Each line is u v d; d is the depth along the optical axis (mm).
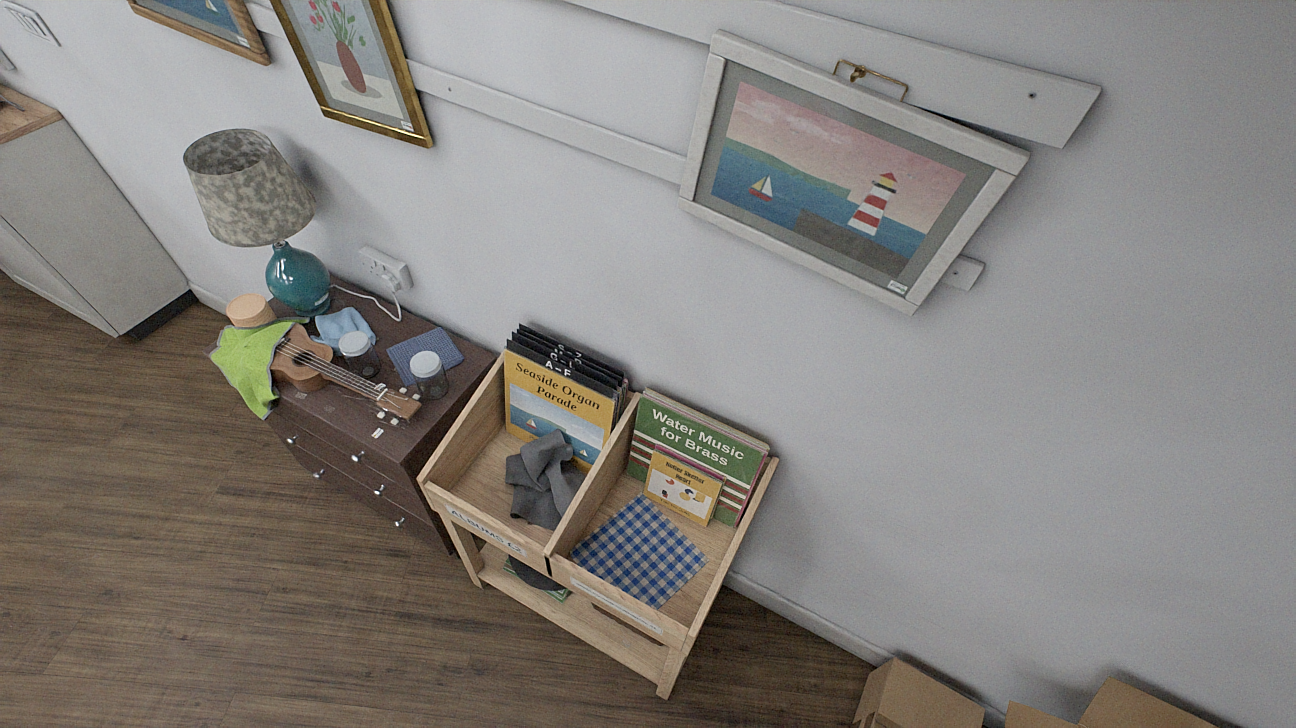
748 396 1379
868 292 994
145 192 2257
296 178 1544
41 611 2000
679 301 1272
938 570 1492
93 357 2600
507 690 1919
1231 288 770
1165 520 1063
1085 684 1527
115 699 1861
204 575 2085
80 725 1821
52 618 1989
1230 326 800
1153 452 981
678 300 1271
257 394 1680
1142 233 772
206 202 1442
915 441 1222
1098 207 775
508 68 1068
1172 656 1300
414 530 2083
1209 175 702
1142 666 1371
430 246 1583
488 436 1718
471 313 1719
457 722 1861
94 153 2229
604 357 1549
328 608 2040
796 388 1283
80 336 2662
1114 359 904
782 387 1302
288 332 1720
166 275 2637
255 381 1659
